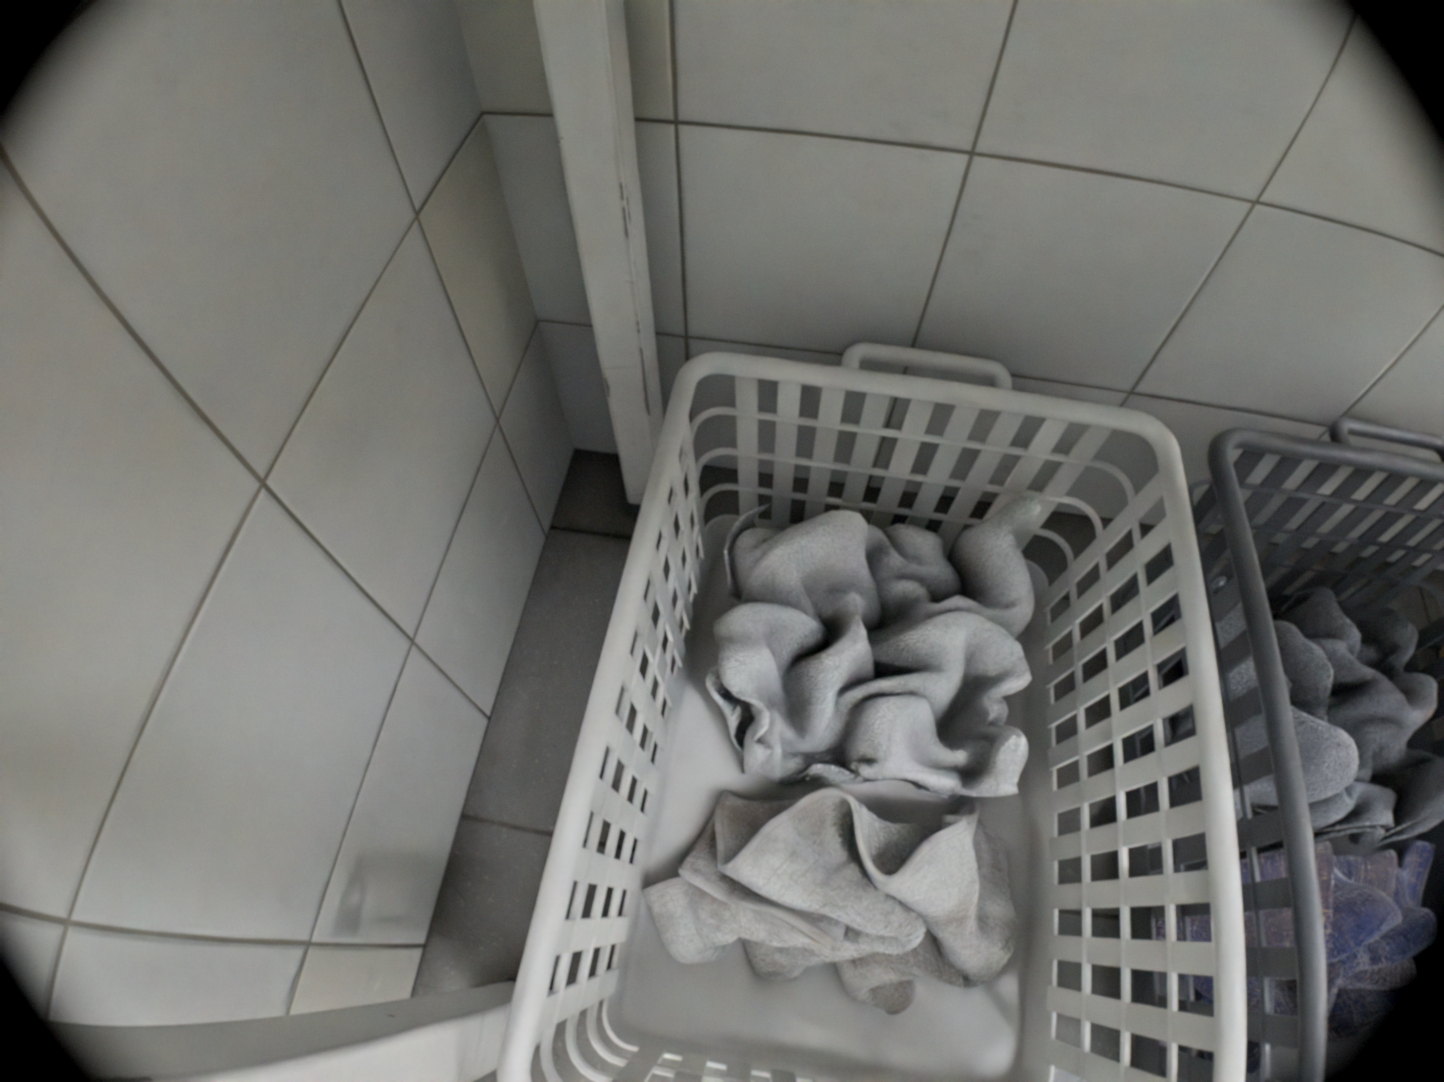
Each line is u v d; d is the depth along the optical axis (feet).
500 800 2.088
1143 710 1.590
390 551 1.490
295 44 0.958
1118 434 2.169
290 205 1.028
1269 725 1.351
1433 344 1.619
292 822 1.239
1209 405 1.991
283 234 1.025
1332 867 1.677
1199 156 1.390
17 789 0.682
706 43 1.388
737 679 1.722
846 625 1.911
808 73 1.410
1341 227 1.435
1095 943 1.553
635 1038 1.700
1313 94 1.210
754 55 1.395
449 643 1.842
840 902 1.672
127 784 0.854
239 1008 1.101
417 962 1.842
